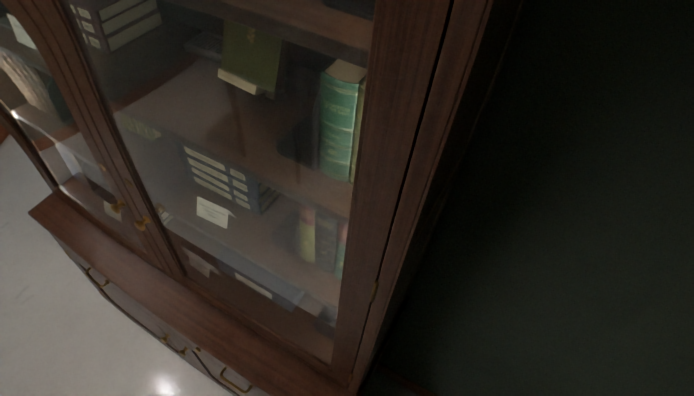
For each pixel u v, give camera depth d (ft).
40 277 6.644
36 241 7.118
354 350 2.612
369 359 2.628
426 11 0.890
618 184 2.113
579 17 1.685
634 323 2.715
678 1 1.498
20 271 6.689
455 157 1.915
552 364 3.601
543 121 2.125
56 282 6.612
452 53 0.926
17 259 6.840
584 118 1.987
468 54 0.908
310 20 1.274
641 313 2.619
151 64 2.554
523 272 2.991
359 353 2.601
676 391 2.976
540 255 2.785
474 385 4.740
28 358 5.762
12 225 7.313
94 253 4.087
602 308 2.792
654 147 1.871
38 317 6.174
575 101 1.956
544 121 2.122
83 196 3.871
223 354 3.517
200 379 5.806
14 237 7.139
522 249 2.839
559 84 1.945
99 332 6.119
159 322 4.300
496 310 3.490
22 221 7.390
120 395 5.523
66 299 6.426
